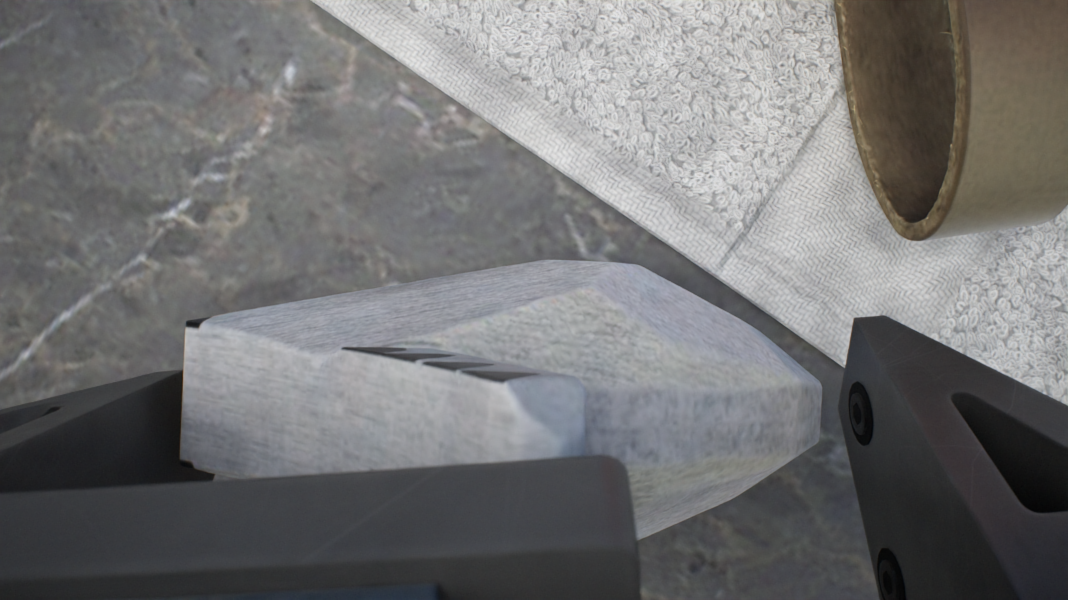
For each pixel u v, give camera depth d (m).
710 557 0.141
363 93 0.140
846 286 0.136
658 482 0.097
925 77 0.131
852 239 0.135
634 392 0.093
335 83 0.141
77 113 0.142
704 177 0.136
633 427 0.094
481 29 0.136
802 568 0.141
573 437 0.061
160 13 0.141
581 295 0.098
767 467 0.106
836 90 0.135
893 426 0.091
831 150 0.135
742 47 0.135
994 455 0.087
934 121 0.130
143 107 0.141
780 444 0.106
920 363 0.092
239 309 0.142
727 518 0.141
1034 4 0.097
